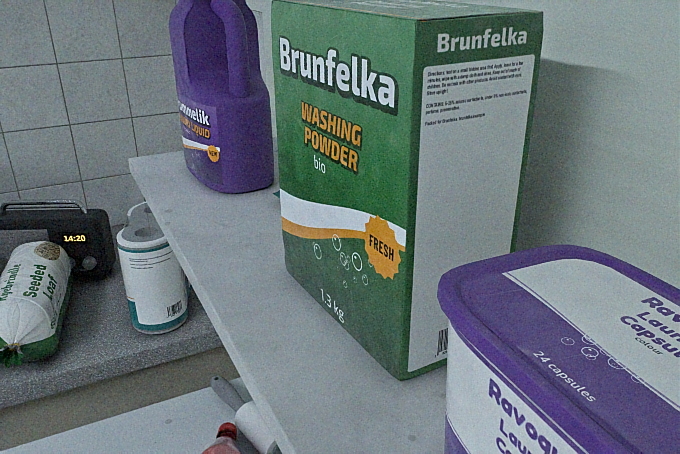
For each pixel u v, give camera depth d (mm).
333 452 347
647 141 380
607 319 263
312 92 417
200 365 1232
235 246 592
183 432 1003
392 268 374
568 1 413
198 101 687
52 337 1071
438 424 367
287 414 376
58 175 1514
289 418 373
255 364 422
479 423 276
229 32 646
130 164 837
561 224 461
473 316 264
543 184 470
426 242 363
